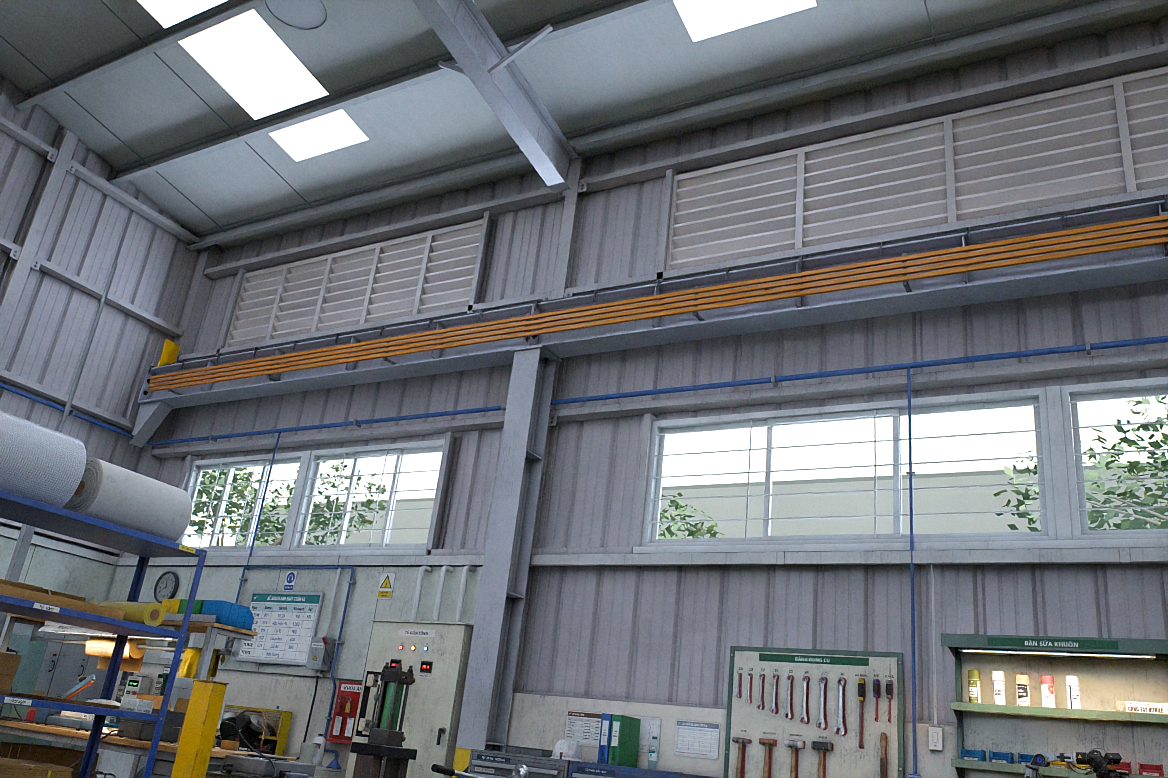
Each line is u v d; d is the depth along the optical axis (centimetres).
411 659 704.2
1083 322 601.6
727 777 586.2
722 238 763.1
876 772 545.5
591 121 841.2
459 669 681.0
